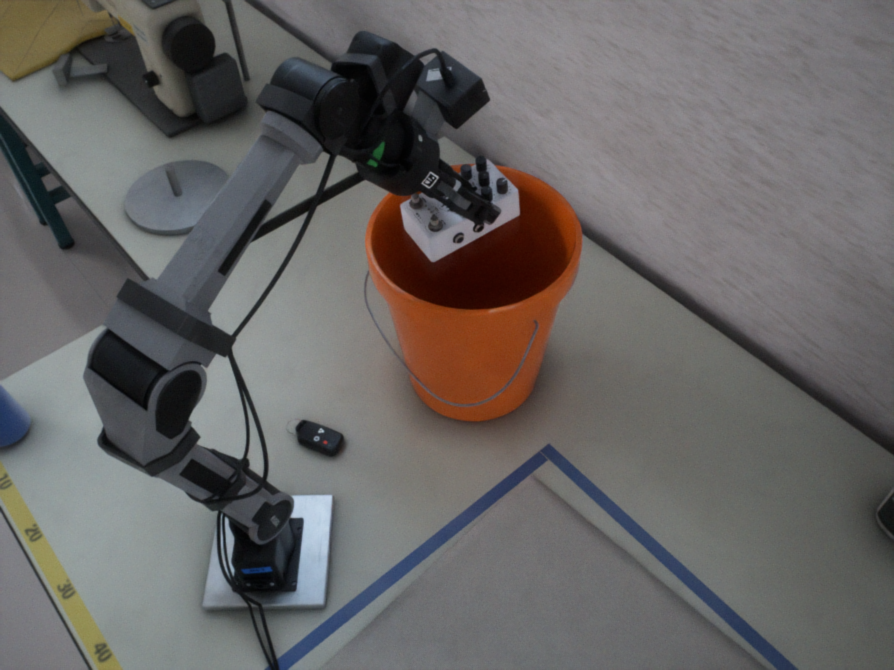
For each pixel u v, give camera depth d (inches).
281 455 44.47
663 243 50.90
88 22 72.73
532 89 52.88
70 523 42.26
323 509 41.78
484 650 37.63
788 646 37.44
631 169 49.63
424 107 31.93
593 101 49.08
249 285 52.42
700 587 39.26
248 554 36.78
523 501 42.28
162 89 62.77
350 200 57.24
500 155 59.58
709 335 48.88
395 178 31.56
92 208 58.61
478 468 43.65
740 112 41.25
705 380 46.84
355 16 65.03
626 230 53.01
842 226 40.12
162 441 27.36
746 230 45.07
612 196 52.31
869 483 42.49
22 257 99.49
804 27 36.22
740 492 42.36
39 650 69.71
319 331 49.87
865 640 37.51
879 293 40.50
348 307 51.03
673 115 44.79
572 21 46.96
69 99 67.03
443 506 42.31
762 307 47.20
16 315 93.62
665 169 47.41
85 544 41.51
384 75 28.81
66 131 64.35
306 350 48.98
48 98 67.20
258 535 35.50
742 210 44.53
